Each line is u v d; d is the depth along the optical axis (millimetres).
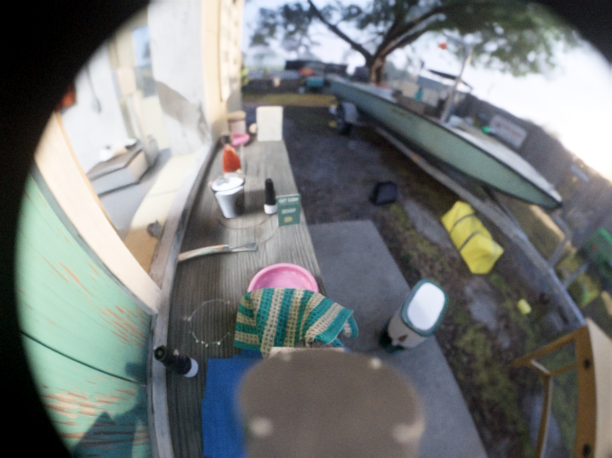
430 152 2112
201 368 266
